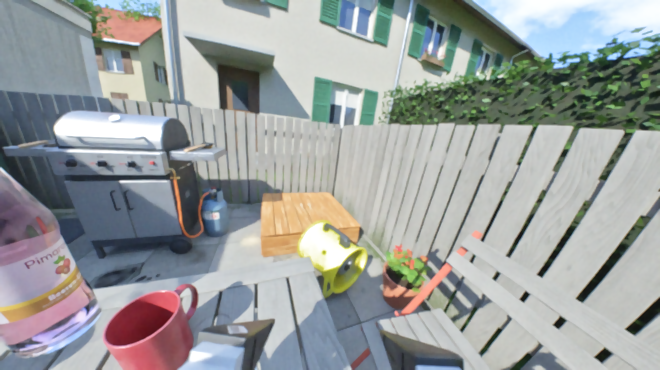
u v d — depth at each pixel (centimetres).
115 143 99.5
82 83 231.4
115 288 31.7
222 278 38.1
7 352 19.8
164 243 143.0
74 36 212.5
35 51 170.0
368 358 83.6
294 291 37.4
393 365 10.0
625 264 45.4
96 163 92.1
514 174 72.8
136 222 116.9
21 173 138.9
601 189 49.9
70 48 209.1
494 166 78.5
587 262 52.5
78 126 91.8
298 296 36.4
